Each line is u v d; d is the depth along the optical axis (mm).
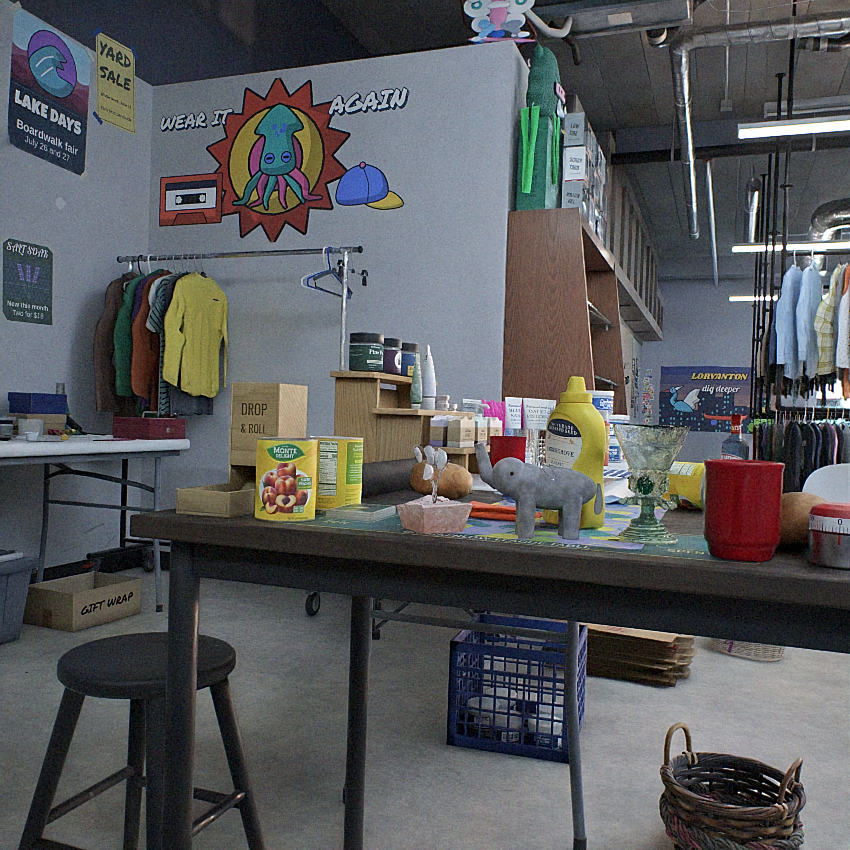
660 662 2716
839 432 5513
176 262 4361
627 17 4347
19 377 3650
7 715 2271
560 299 3660
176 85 4362
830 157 9296
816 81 7281
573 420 1011
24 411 3447
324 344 4058
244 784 1466
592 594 861
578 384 1033
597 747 2188
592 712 2451
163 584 4022
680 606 830
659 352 16055
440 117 3849
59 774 1340
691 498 1277
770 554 820
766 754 2180
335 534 921
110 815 1736
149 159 4411
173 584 1033
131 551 4386
